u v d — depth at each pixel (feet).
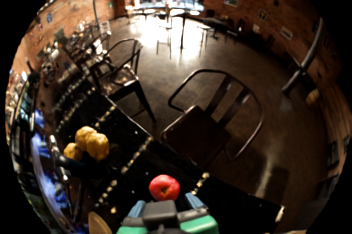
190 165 0.829
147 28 12.395
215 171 3.881
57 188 0.449
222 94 2.008
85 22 16.073
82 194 0.548
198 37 10.265
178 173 0.791
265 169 3.799
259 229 0.408
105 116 1.004
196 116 2.347
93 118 0.979
